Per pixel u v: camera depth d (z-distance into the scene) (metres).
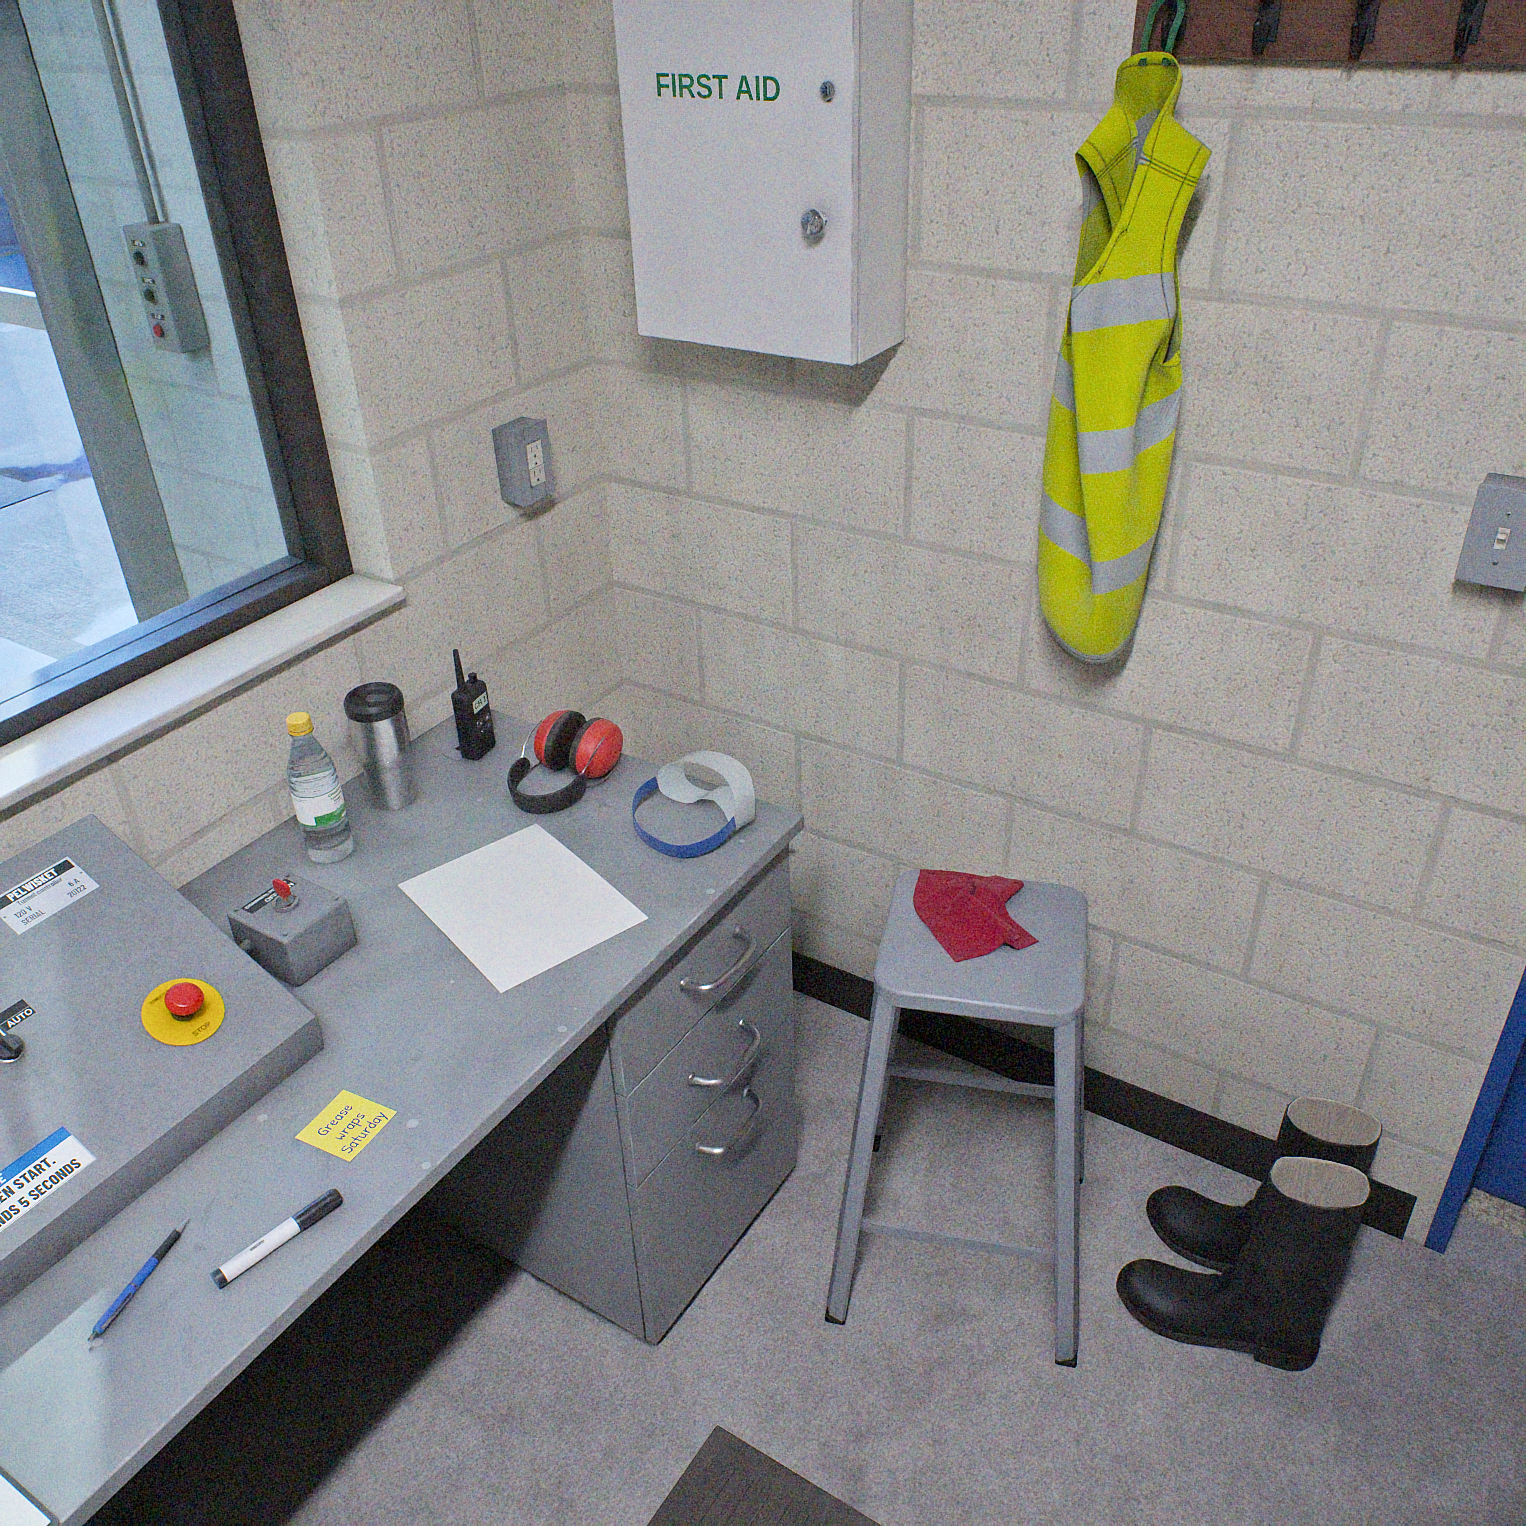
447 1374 2.026
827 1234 2.213
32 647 4.140
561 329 2.149
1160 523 1.820
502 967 1.648
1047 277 1.746
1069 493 1.763
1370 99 1.459
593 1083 1.759
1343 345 1.590
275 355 1.828
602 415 2.276
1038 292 1.762
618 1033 1.673
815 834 2.472
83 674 1.728
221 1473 1.910
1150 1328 2.040
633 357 2.181
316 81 1.656
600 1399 1.983
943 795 2.258
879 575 2.117
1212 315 1.655
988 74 1.667
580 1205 1.938
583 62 1.974
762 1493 1.850
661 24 1.711
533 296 2.076
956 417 1.913
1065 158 1.663
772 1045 2.078
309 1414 1.980
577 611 2.384
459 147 1.873
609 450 2.305
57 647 4.133
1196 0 1.488
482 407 2.049
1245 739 1.902
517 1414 1.968
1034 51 1.624
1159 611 1.882
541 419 2.167
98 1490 1.120
